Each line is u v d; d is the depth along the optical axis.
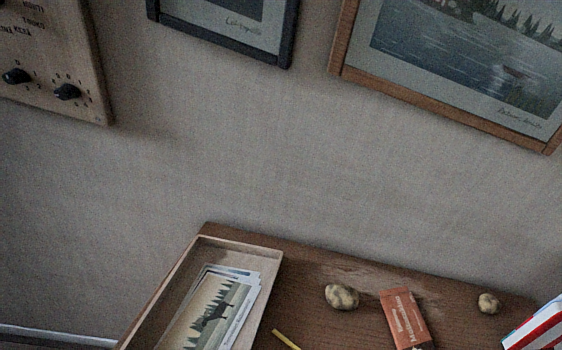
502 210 0.650
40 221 0.663
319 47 0.442
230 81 0.473
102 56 0.448
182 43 0.438
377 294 0.684
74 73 0.448
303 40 0.436
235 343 0.507
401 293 0.694
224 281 0.574
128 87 0.478
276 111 0.504
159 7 0.399
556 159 0.568
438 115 0.510
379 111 0.505
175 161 0.566
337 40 0.420
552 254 0.744
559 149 0.554
